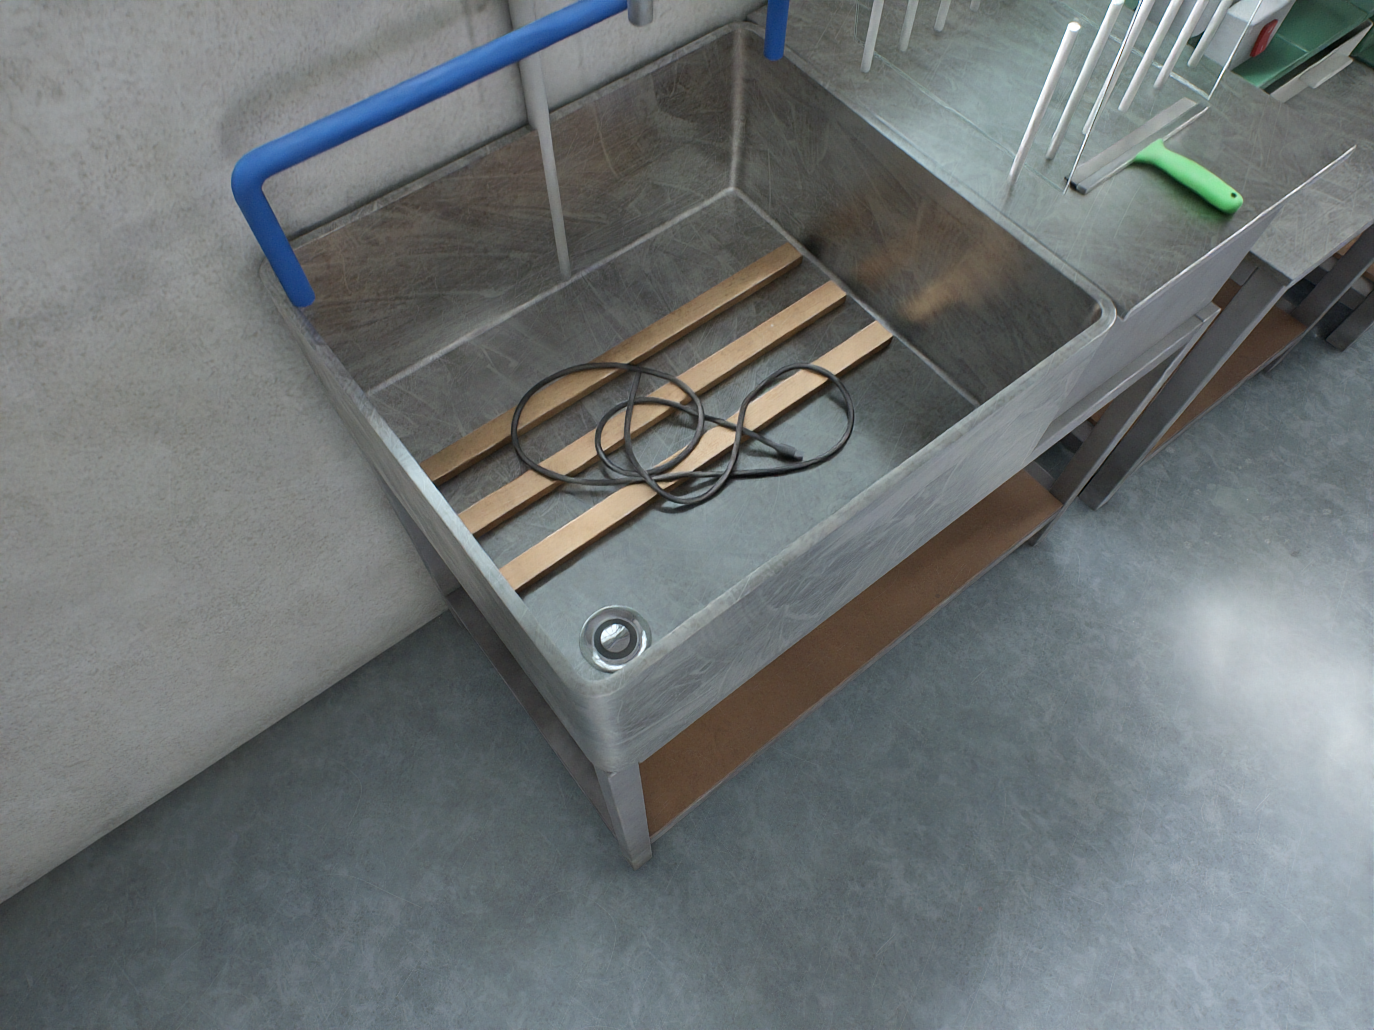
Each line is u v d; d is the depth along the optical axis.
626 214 1.144
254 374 0.984
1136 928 1.397
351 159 0.875
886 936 1.388
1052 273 0.881
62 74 0.681
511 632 0.798
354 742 1.519
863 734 1.530
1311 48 1.240
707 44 1.028
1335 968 1.376
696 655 0.748
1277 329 1.759
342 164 0.872
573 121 0.983
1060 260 0.878
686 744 1.360
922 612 1.461
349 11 0.777
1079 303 0.875
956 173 0.932
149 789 1.437
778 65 1.034
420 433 1.052
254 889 1.414
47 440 0.887
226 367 0.955
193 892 1.412
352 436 1.052
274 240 0.777
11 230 0.734
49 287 0.784
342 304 0.962
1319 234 1.220
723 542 0.989
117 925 1.391
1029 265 0.898
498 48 0.788
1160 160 0.926
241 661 1.346
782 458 1.040
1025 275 0.909
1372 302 1.809
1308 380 1.877
